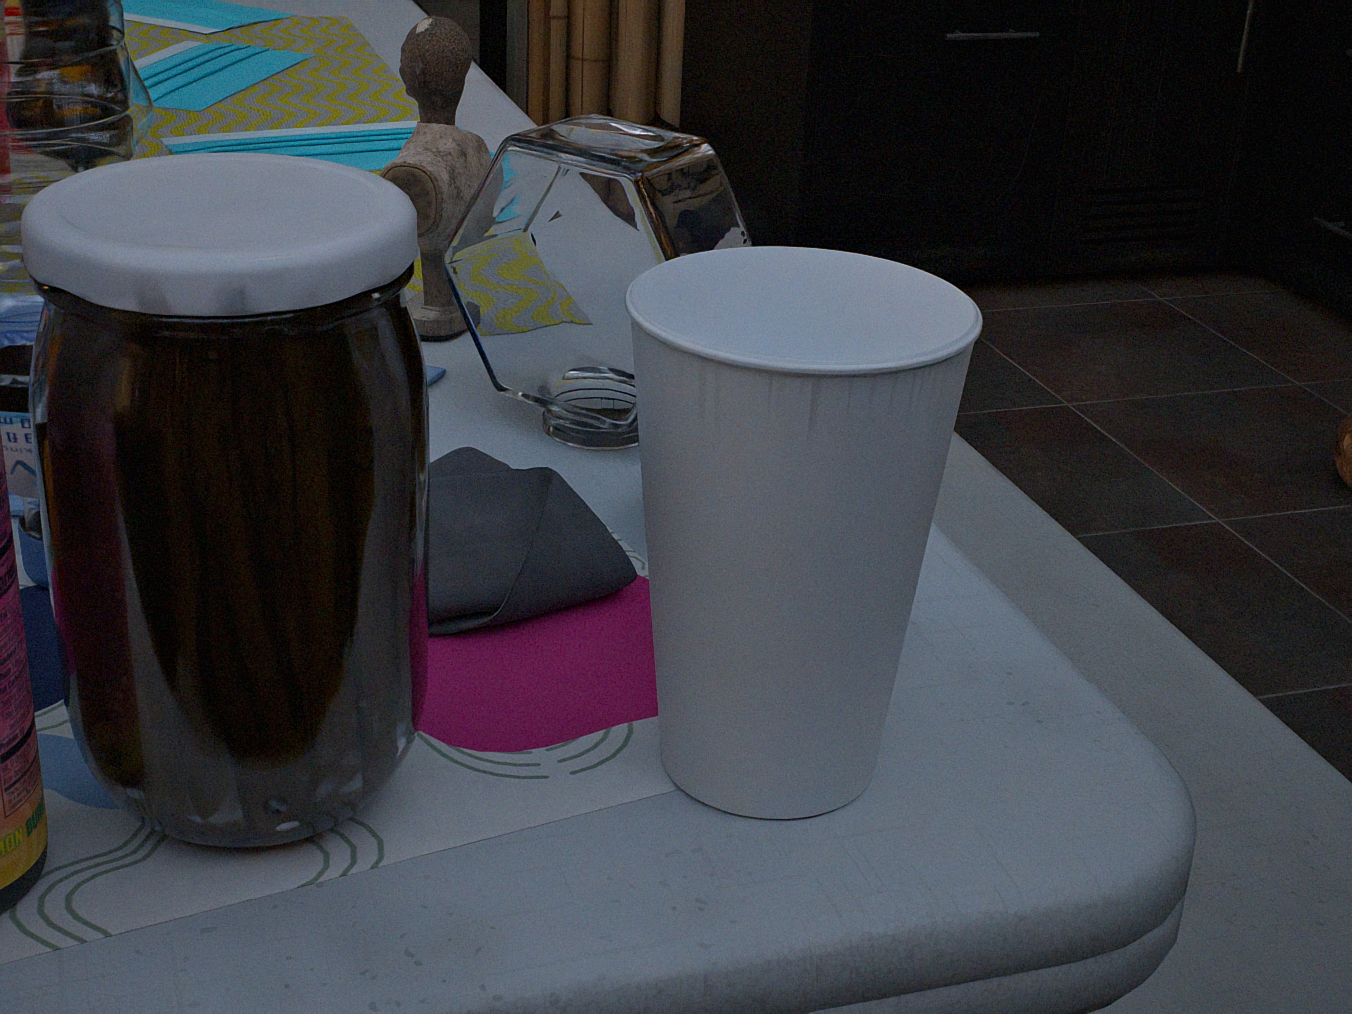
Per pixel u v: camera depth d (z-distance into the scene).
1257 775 1.094
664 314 0.503
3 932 0.453
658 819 0.508
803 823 0.510
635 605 0.615
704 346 0.445
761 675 0.485
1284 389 2.886
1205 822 1.048
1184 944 0.950
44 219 0.422
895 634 0.496
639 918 0.469
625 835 0.501
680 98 3.556
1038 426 2.707
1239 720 1.149
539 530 0.612
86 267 0.406
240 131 1.123
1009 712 0.566
